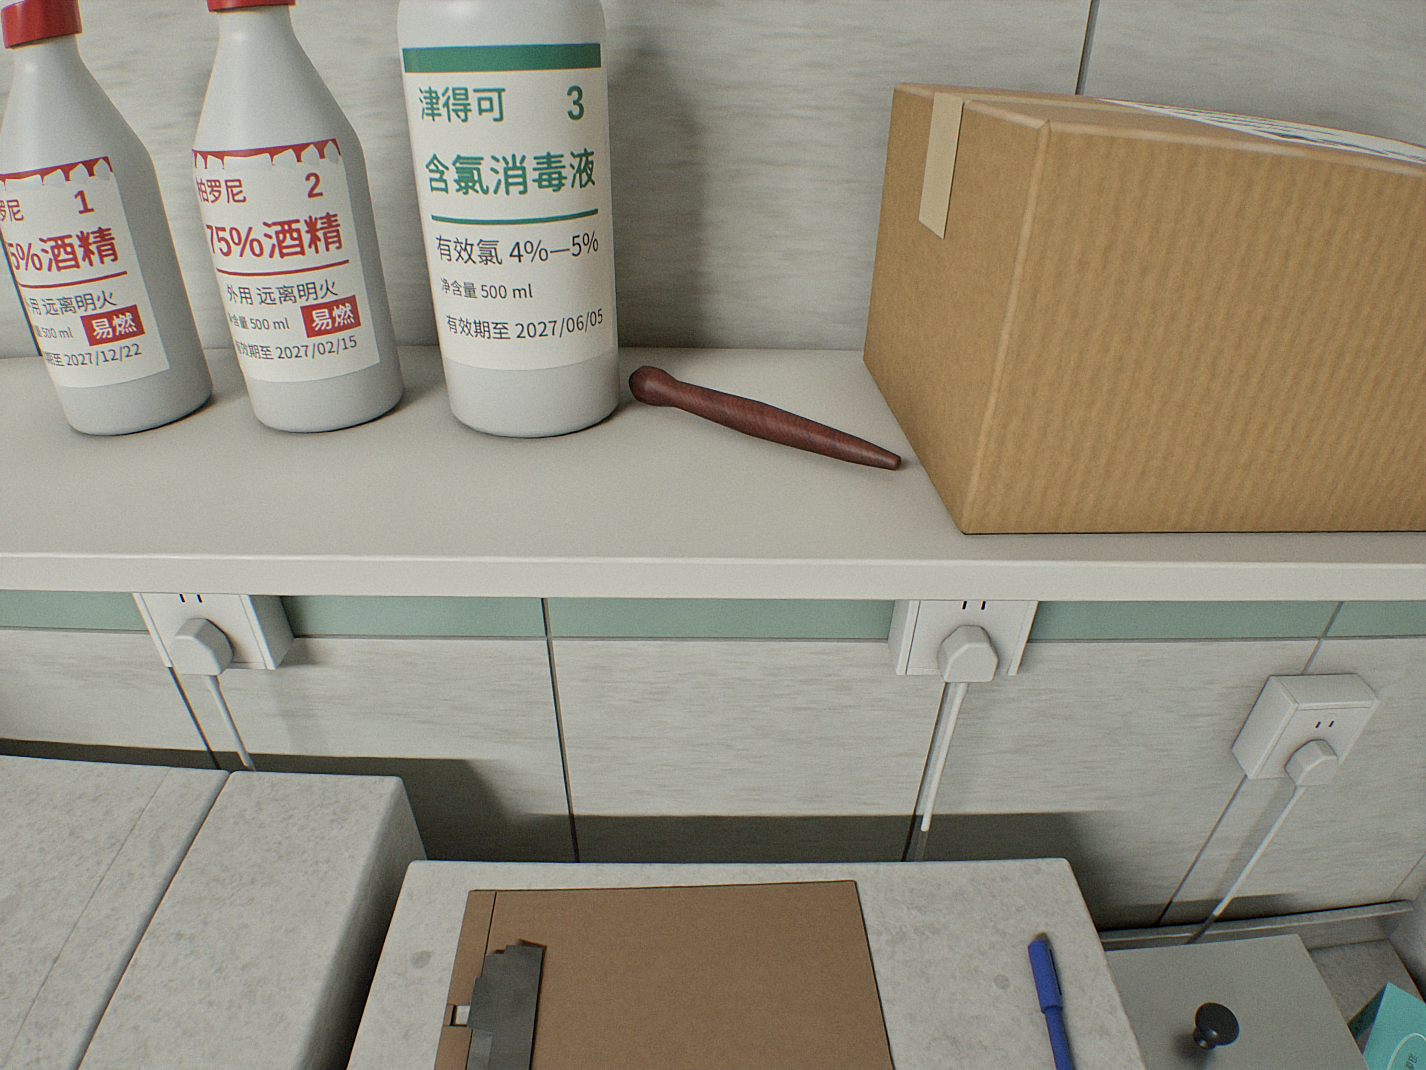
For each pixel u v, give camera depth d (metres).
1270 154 0.222
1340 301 0.249
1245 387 0.265
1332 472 0.286
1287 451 0.280
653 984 0.460
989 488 0.283
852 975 0.466
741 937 0.486
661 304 0.450
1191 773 0.682
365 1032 0.430
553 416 0.348
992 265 0.258
